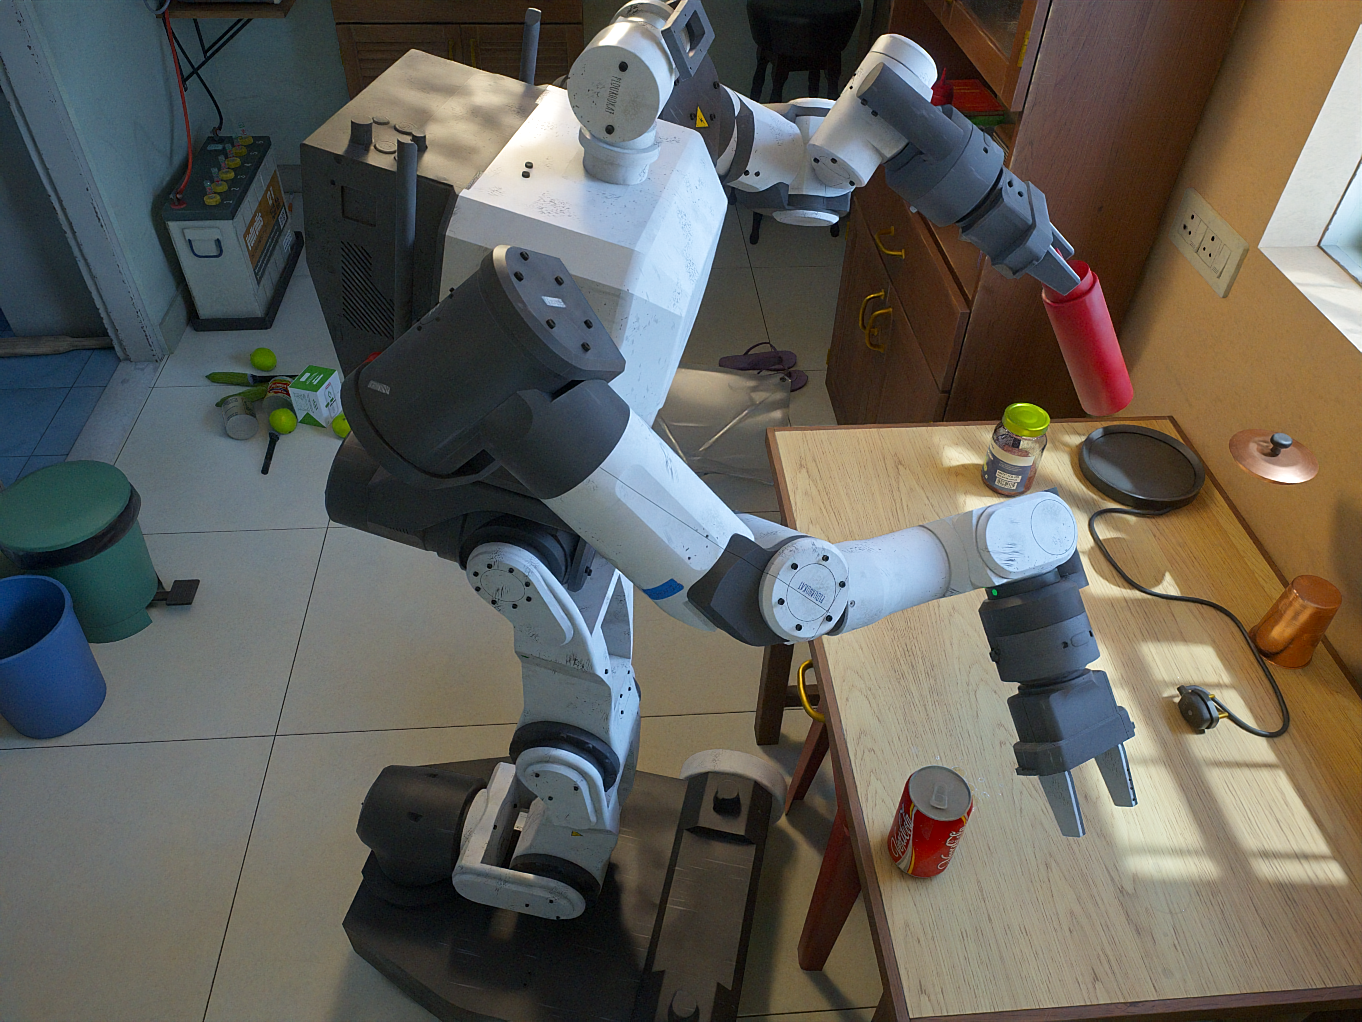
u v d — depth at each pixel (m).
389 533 1.052
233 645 2.190
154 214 2.898
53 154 2.490
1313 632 1.220
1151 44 1.448
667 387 0.826
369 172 0.721
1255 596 1.348
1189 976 0.981
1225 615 1.322
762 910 1.789
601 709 1.198
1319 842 1.088
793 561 0.723
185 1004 1.651
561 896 1.474
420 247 0.755
